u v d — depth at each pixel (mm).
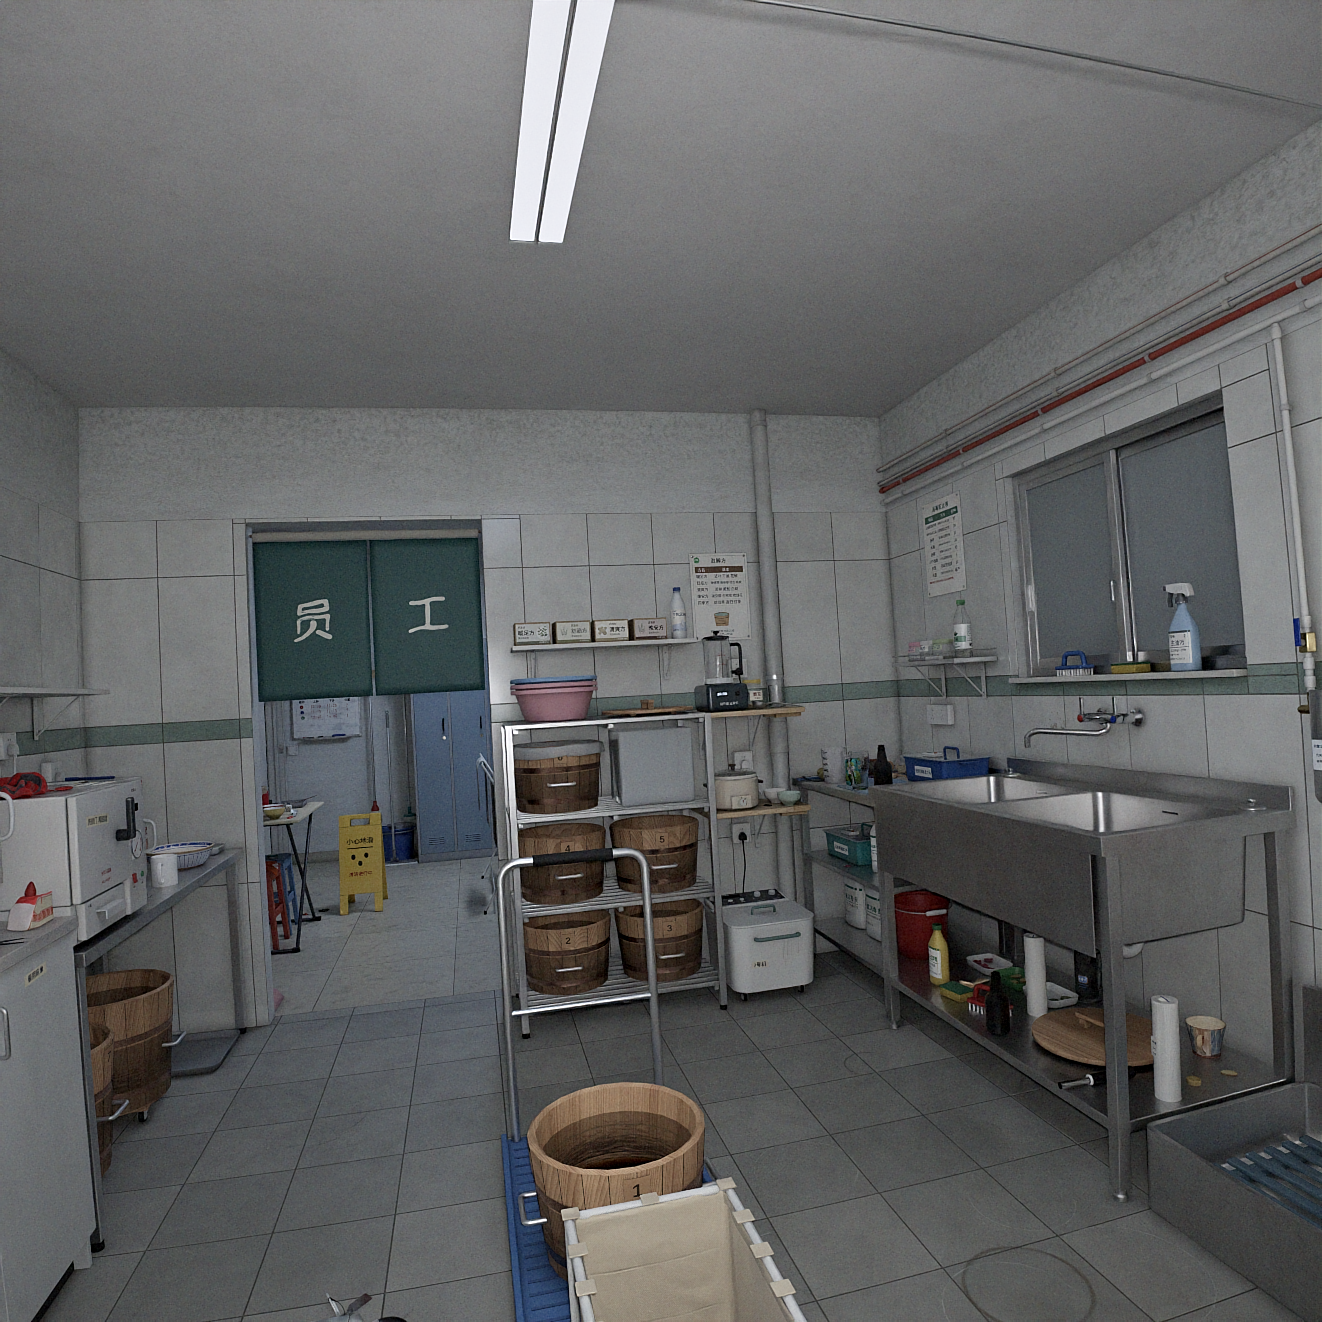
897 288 2742
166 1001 2641
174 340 2777
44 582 2977
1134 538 2678
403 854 6824
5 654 2690
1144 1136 2187
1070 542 2927
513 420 3721
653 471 3860
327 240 2244
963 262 2578
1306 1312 1482
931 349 3286
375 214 2139
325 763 6964
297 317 2687
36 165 1807
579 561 3756
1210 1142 1936
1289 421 2013
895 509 4024
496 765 3630
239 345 2861
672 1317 1394
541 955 3258
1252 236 2098
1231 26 1590
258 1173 2259
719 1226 1425
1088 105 1839
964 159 2039
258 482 3460
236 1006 3277
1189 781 2382
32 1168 1627
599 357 3197
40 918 1806
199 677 3368
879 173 2088
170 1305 1726
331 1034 3248
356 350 2981
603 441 3812
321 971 4042
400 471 3597
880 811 3016
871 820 4026
